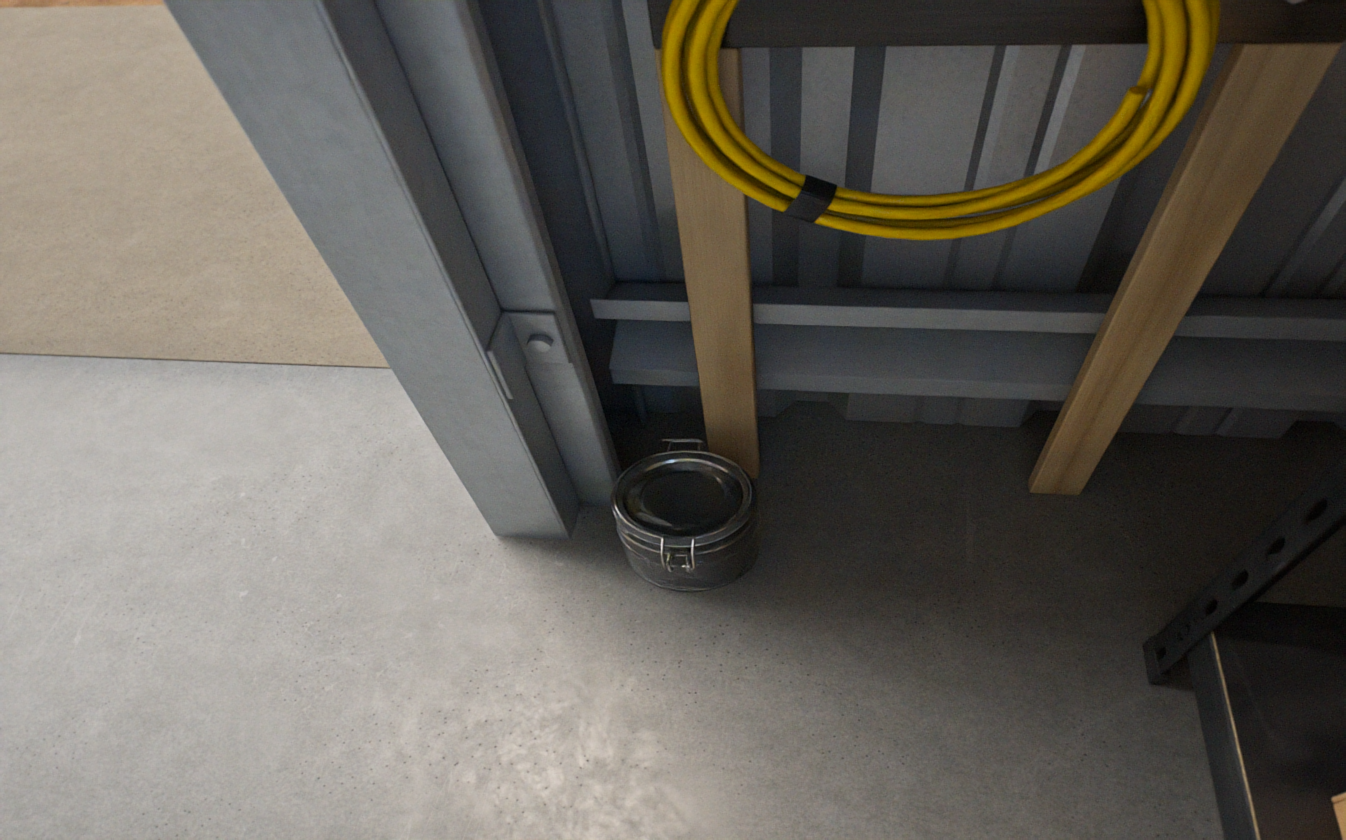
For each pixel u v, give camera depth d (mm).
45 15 1675
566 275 776
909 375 752
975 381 744
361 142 461
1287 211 642
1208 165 519
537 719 749
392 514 893
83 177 1318
